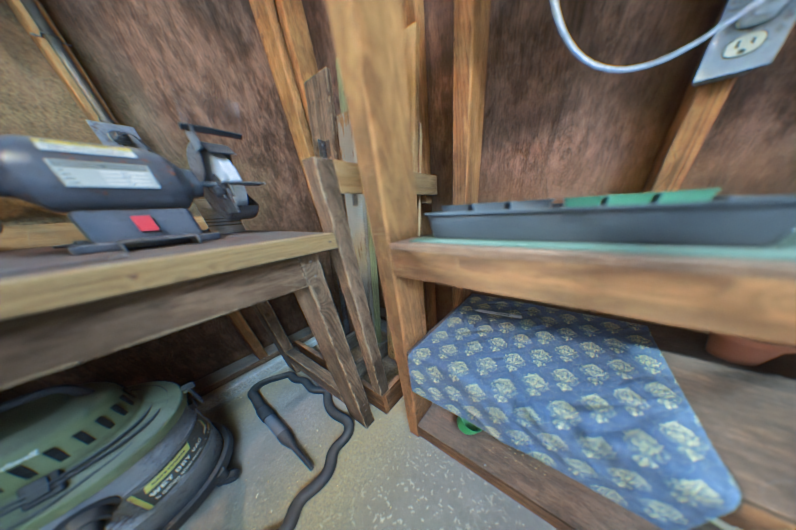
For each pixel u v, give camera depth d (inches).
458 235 11.54
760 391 12.44
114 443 15.59
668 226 7.10
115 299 8.82
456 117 17.70
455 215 10.91
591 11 16.47
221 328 33.95
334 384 27.22
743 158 15.74
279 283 14.01
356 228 30.94
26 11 16.34
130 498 15.53
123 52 21.76
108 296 7.88
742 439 10.13
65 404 15.25
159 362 29.13
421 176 22.54
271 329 31.75
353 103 9.79
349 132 26.15
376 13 8.78
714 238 6.73
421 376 17.49
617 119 18.23
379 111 10.02
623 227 7.73
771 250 6.21
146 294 9.47
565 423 11.42
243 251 10.89
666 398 12.34
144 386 21.25
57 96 19.63
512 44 19.65
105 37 20.82
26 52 18.18
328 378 28.27
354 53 8.71
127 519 15.62
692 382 13.30
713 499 8.64
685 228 6.93
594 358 15.73
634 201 10.02
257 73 30.39
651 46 15.73
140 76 22.87
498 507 19.26
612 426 10.92
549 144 21.43
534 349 17.07
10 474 12.44
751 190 16.18
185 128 13.06
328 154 31.59
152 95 23.75
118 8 21.01
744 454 9.56
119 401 16.94
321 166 13.70
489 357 16.51
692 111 14.20
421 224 30.95
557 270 8.21
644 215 7.24
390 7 9.23
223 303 11.81
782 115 14.20
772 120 14.47
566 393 13.06
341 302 40.63
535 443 13.34
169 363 29.97
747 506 8.31
